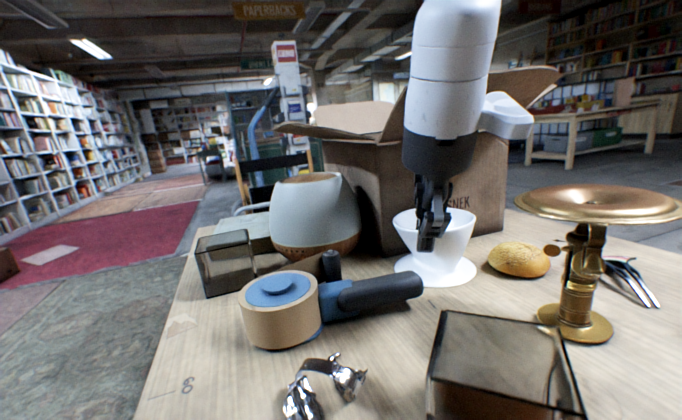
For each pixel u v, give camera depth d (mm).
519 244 440
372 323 364
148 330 1684
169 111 11708
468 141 301
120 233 3683
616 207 244
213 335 376
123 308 1947
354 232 519
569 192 305
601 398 243
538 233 557
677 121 5673
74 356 1539
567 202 269
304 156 1744
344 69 10689
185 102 11776
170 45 7733
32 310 2052
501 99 313
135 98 11071
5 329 1863
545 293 383
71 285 2380
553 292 383
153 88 11026
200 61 9025
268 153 4740
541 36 7923
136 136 9879
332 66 13078
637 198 260
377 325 360
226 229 679
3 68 4714
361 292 358
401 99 386
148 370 1385
